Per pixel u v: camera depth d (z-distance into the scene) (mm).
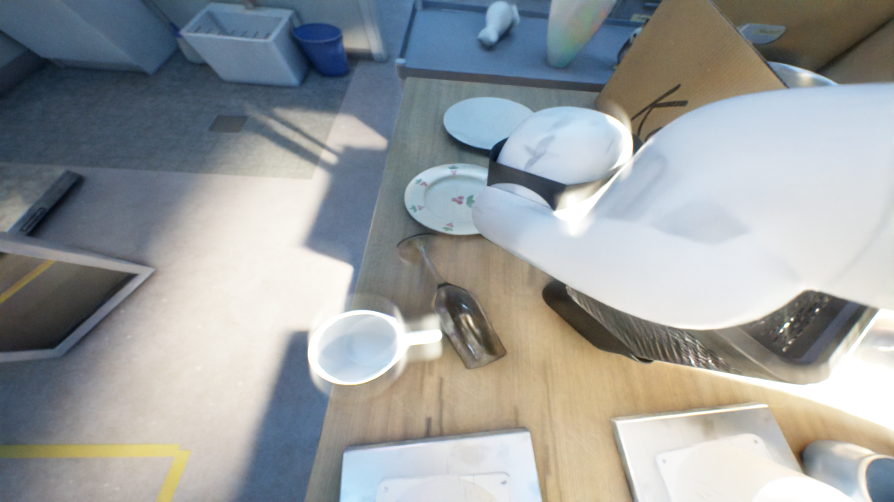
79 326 1028
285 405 1008
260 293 1188
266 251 1279
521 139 158
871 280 69
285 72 1723
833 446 291
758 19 433
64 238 1233
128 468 895
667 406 329
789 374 161
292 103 1758
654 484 280
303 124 1679
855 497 260
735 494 233
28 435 914
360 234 1359
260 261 1255
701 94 339
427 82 584
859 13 425
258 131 1623
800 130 74
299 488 905
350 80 1911
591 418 316
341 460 281
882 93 69
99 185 1372
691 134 95
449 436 294
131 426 946
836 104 73
